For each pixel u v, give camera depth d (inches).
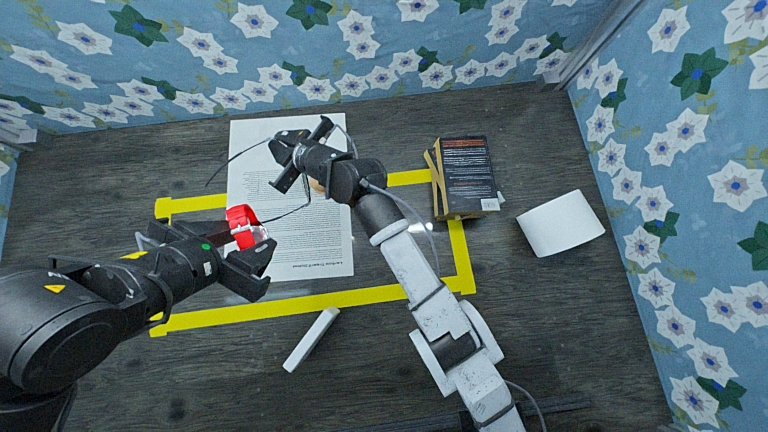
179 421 23.09
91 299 7.70
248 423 23.07
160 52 21.43
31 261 26.00
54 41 19.56
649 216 23.02
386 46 23.61
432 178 27.66
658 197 22.11
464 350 14.12
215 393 23.56
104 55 21.06
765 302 16.69
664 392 23.65
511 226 26.85
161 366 24.02
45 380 6.97
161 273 9.70
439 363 13.90
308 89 27.30
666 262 22.13
